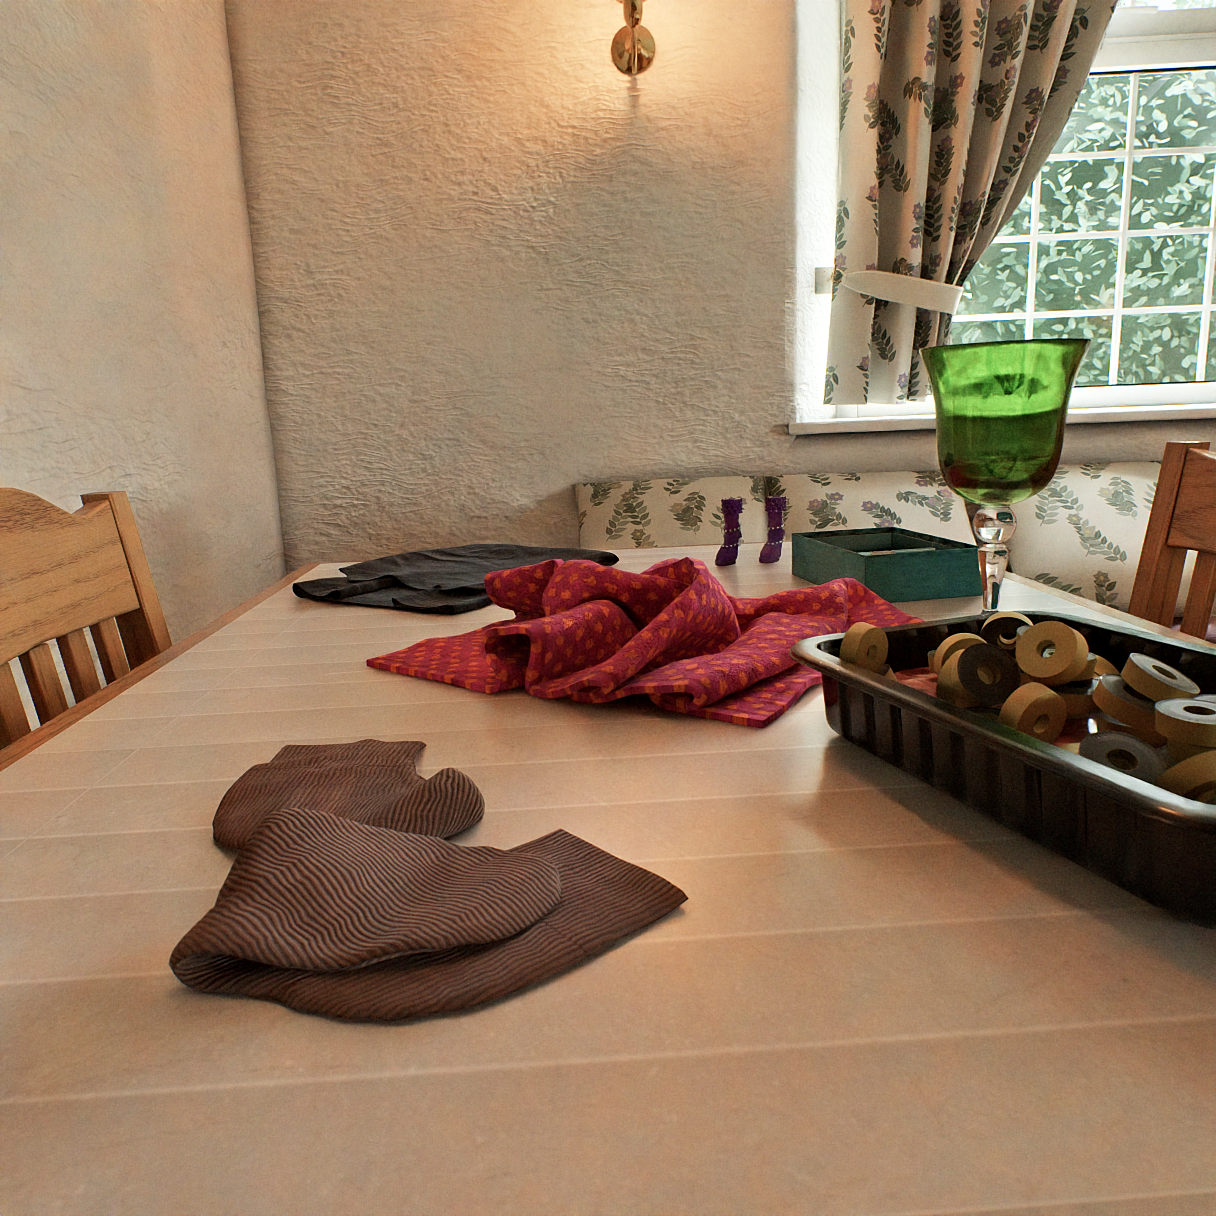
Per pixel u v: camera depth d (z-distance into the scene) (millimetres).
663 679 472
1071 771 276
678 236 2014
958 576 713
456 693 521
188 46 1787
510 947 264
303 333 2087
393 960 259
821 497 1994
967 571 714
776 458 2106
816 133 2102
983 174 2025
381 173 2009
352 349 2091
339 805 357
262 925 261
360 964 254
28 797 397
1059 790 296
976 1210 177
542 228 2021
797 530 1958
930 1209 177
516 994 248
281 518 2172
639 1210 180
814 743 423
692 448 2108
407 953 257
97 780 413
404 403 2108
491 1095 212
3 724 601
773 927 275
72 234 1400
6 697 607
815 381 2234
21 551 643
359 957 255
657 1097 209
